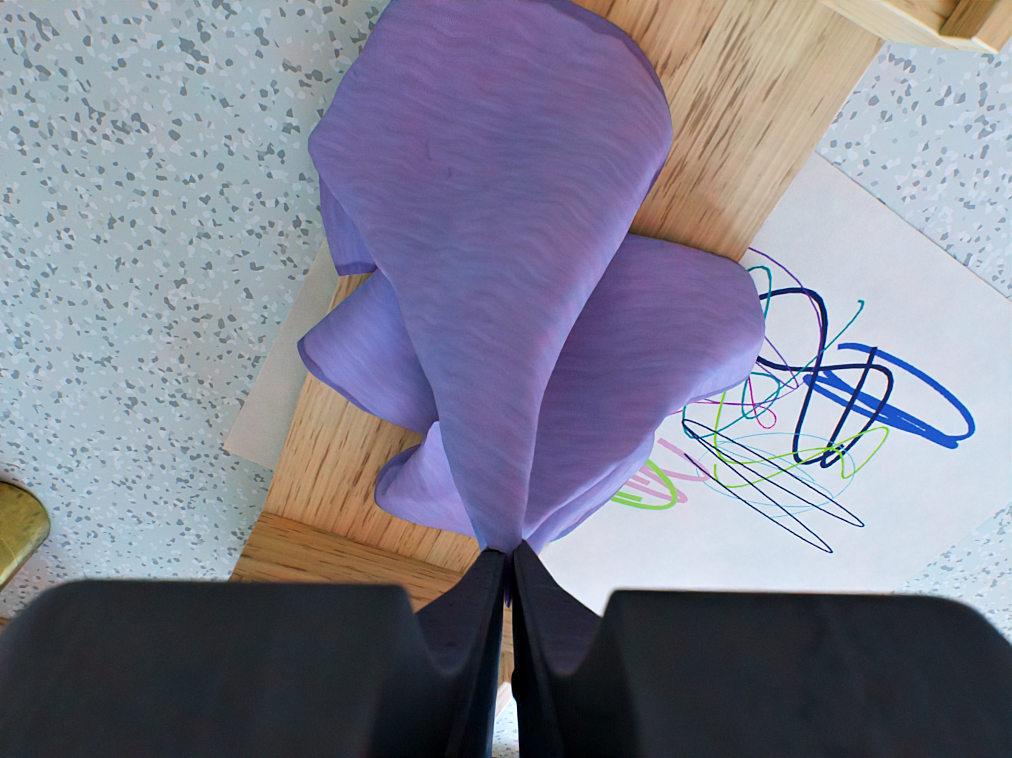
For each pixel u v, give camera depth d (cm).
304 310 22.9
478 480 13.3
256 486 27.1
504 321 14.1
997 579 30.0
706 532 28.4
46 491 27.2
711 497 27.4
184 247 21.8
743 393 24.7
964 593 30.5
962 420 25.4
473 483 13.3
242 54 18.8
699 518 28.0
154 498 27.4
